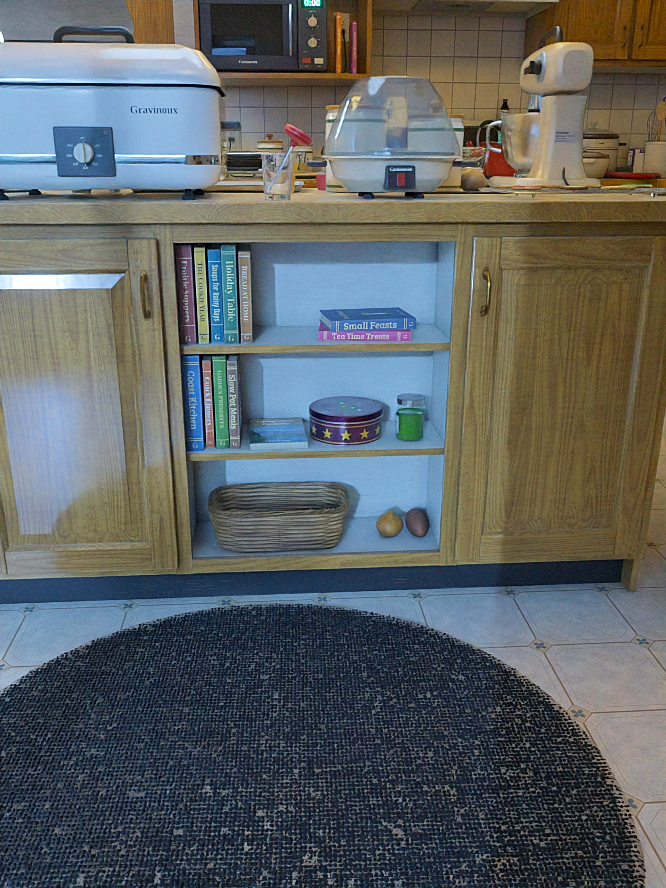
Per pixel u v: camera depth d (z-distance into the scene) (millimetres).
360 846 1231
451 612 1880
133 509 1764
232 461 2024
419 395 1862
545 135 1988
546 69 1950
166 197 1731
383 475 2066
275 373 1957
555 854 1216
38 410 1673
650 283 1675
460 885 1165
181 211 1557
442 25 3725
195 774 1373
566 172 1995
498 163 3415
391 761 1406
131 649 1722
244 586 1943
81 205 1540
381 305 1921
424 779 1363
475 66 3793
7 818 1282
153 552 1796
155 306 1618
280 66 3369
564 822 1277
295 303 1905
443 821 1280
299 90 3773
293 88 3768
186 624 1816
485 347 1695
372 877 1178
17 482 1722
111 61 1503
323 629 1797
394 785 1352
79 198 1682
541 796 1328
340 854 1215
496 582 1989
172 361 1679
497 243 1625
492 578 1984
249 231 1604
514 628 1816
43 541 1777
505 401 1742
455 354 1717
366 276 1896
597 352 1718
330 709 1533
